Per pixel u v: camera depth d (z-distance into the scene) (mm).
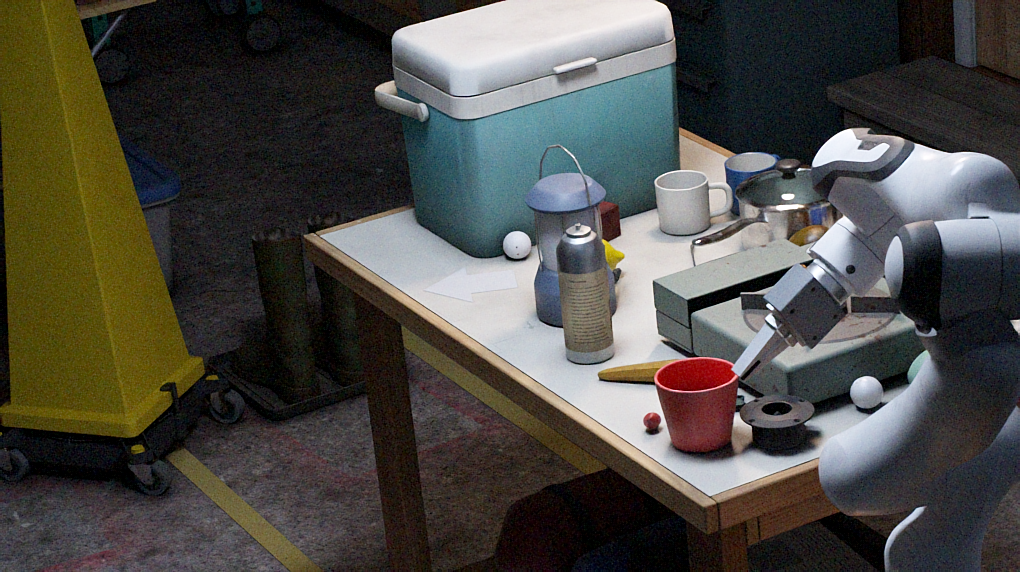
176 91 7810
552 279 4039
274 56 8008
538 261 4291
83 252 5478
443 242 4397
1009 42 6183
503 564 4565
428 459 5595
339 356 5902
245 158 7269
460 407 5798
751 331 3799
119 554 5359
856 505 3233
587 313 3902
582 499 4570
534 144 4285
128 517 5495
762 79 6353
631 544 4398
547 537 4523
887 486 3213
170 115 7631
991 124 5981
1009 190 3073
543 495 4589
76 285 5509
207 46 8150
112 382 5550
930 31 6431
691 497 3549
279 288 5756
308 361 5837
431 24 4377
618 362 3933
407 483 4557
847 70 6463
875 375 3759
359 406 5849
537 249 4334
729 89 6326
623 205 4404
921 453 3164
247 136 7420
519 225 4321
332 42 8073
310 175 7111
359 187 7001
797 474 3580
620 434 3728
